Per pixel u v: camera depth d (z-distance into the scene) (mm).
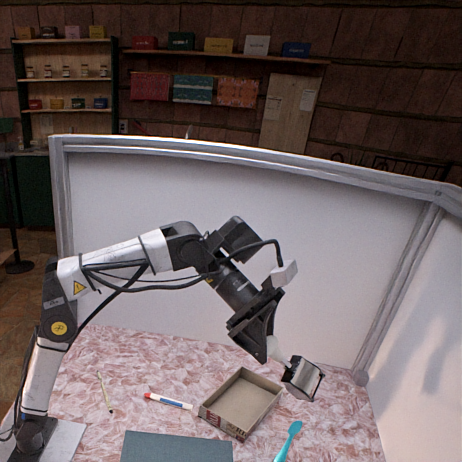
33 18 2828
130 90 2984
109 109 3113
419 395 798
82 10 2733
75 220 1049
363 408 1056
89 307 1263
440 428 696
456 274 693
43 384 745
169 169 891
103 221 1035
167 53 2690
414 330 854
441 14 2356
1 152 3677
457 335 674
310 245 942
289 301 1078
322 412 1038
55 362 709
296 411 1037
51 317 615
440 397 711
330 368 1184
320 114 2927
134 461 867
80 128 3438
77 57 2961
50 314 611
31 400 767
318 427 996
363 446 952
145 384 1094
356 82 2702
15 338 2522
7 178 2719
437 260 768
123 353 1194
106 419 995
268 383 1068
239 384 1103
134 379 1108
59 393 1059
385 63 2581
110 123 3357
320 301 1050
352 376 1161
